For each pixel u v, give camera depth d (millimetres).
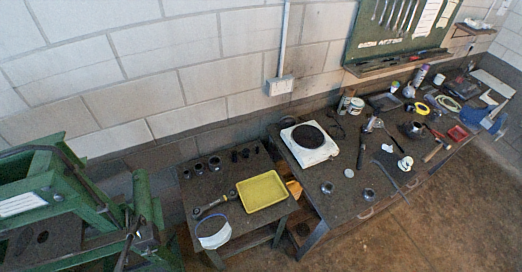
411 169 1085
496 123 1172
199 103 1000
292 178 1613
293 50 1008
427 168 1090
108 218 671
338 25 1006
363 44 1119
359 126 1325
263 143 1436
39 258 593
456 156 2266
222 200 1041
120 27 643
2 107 606
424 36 1306
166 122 989
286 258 1568
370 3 938
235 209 1041
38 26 524
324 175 1068
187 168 1207
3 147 693
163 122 982
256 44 905
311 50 1052
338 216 914
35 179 415
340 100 1362
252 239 1342
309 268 1512
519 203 1768
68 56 621
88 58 657
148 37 704
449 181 2022
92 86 726
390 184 1025
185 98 948
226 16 769
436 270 1429
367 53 1185
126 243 598
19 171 495
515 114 2013
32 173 426
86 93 733
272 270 1507
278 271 1501
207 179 1159
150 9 645
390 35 1157
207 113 1058
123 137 939
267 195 1093
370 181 1040
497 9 1587
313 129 1196
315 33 986
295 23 907
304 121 1350
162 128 1003
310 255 1580
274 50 967
